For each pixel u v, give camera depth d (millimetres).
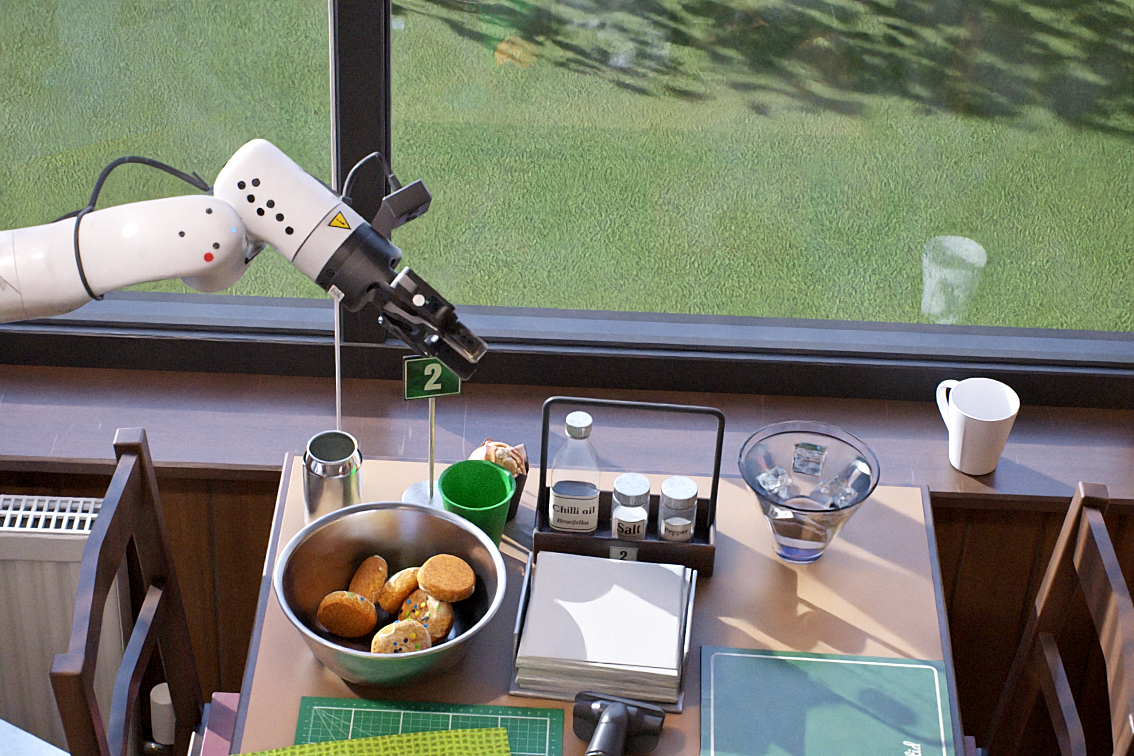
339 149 2949
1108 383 3154
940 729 2504
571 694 2519
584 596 2571
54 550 2972
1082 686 3266
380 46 2859
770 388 3164
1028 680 2799
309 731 2466
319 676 2532
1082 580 2639
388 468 2801
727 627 2617
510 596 2640
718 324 3275
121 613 3048
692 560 2664
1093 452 3107
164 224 2190
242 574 3152
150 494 2674
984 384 3058
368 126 2927
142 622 2699
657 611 2558
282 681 2524
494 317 3185
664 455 3063
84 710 2382
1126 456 3103
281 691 2512
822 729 2497
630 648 2512
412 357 2625
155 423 3069
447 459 3038
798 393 3169
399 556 2630
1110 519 3081
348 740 2455
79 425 3059
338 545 2605
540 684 2517
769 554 2713
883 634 2619
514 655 2523
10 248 2223
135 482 2636
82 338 3124
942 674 2568
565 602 2562
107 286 2201
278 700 2502
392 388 3147
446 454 3046
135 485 2637
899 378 3152
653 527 2731
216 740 2833
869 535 2746
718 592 2660
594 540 2655
